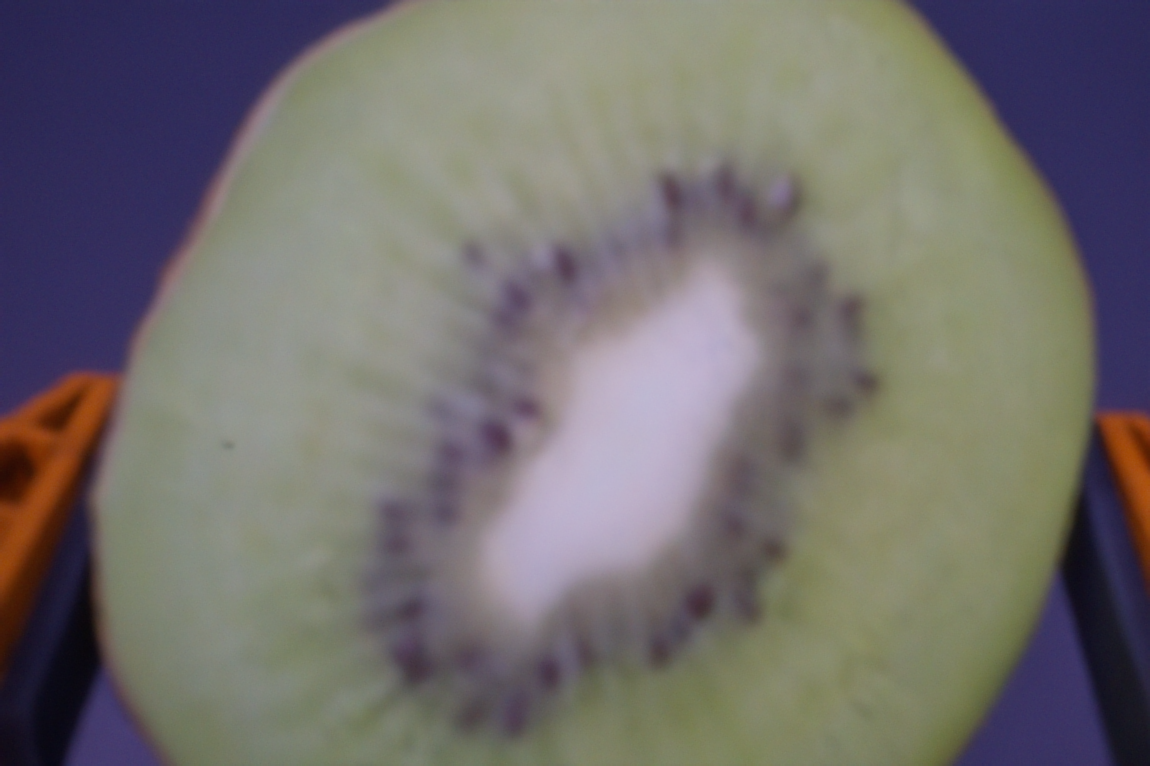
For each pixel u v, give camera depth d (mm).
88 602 126
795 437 128
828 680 129
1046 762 248
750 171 128
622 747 125
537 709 124
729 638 127
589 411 125
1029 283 133
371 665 122
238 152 120
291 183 121
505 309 124
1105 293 266
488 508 123
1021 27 279
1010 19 279
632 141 126
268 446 120
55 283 276
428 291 123
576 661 124
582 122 126
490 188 124
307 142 121
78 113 284
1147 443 140
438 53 123
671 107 127
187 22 287
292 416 121
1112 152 272
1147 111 274
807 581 129
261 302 121
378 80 123
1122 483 135
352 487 122
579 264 125
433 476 123
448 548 123
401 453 122
